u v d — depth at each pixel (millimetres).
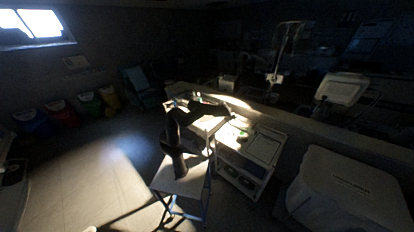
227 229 1308
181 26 4531
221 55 5582
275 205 1356
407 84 1631
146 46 3889
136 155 2176
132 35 3513
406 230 620
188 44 5040
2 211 778
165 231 1329
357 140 954
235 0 3567
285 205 1350
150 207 1519
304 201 933
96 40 3005
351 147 970
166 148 851
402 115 1779
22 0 2064
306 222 1080
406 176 841
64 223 1446
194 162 1082
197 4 3701
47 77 2648
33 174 2005
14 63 2302
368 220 688
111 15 3045
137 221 1415
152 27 3824
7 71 2278
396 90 1711
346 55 3490
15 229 705
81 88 3110
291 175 1502
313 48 3864
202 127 1343
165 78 4249
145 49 3898
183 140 2051
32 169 2084
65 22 2567
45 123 2628
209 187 1452
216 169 1660
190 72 5017
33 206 1617
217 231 1301
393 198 728
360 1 2961
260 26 4543
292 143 1291
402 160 803
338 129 1060
